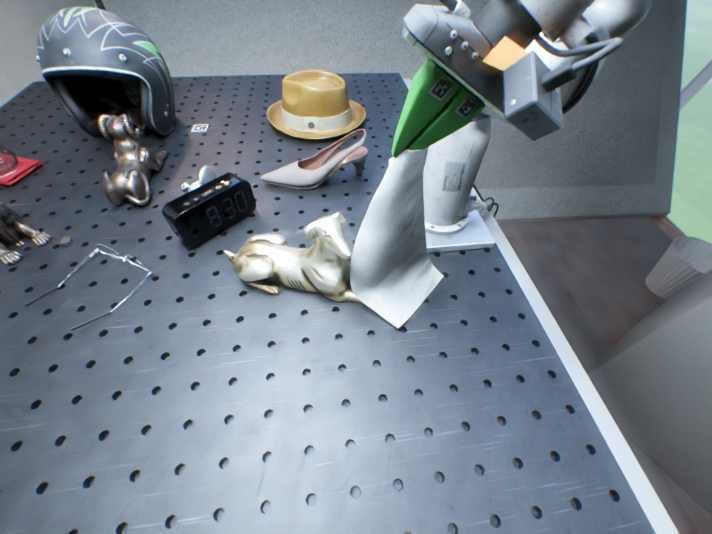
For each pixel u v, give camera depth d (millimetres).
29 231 570
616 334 1497
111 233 600
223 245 591
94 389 418
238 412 408
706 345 868
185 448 379
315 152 806
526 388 442
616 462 386
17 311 486
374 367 453
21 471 356
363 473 370
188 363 446
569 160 1935
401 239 450
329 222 425
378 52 1729
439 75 271
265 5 1636
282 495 354
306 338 482
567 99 413
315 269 482
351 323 497
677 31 1884
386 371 450
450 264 583
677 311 981
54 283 523
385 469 374
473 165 509
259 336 477
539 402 430
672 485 1110
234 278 544
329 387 433
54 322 477
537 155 1909
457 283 555
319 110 823
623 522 348
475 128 468
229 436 389
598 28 384
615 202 2009
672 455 1085
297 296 525
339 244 416
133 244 585
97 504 341
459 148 481
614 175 1981
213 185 574
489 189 1910
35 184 686
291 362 453
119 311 494
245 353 459
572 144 1922
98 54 634
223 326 485
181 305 506
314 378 440
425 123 314
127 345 459
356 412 413
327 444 388
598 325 1525
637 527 345
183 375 435
